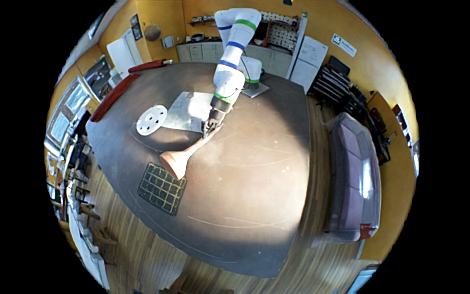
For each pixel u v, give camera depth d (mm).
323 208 1161
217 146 610
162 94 852
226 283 723
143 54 1538
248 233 415
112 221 894
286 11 896
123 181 483
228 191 504
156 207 445
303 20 754
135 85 1042
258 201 484
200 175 535
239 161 573
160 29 1182
